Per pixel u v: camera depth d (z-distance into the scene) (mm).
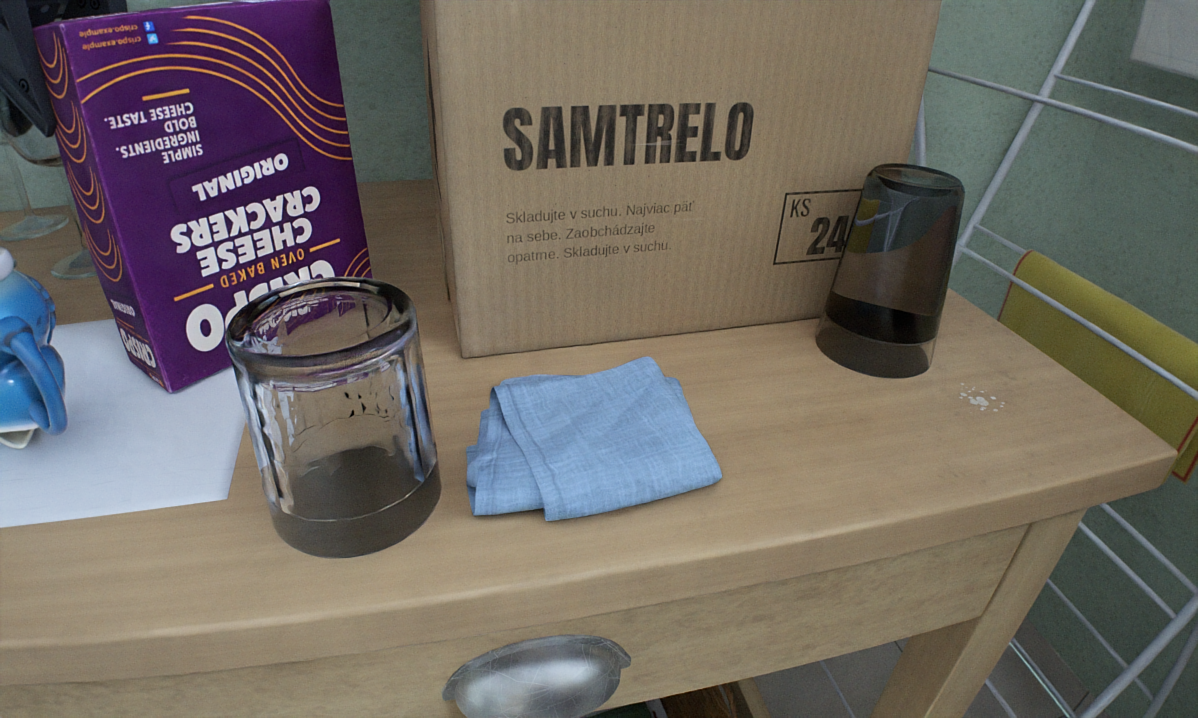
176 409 376
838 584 374
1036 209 1013
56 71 308
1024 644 1179
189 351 388
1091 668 1029
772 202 434
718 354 447
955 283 1049
